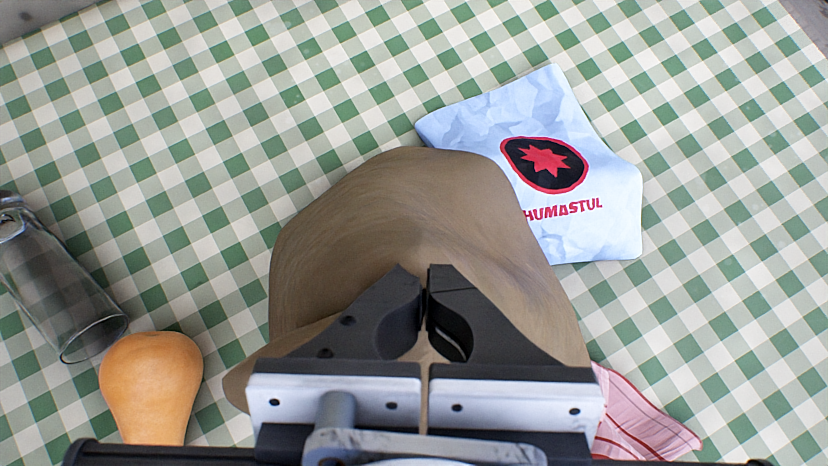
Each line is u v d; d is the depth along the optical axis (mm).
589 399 134
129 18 515
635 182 450
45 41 508
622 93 508
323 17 521
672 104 507
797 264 473
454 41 518
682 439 414
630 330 456
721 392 445
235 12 520
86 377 436
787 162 496
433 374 139
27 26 553
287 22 518
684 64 517
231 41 512
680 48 521
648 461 140
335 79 505
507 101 498
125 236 465
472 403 135
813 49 525
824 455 435
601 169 448
